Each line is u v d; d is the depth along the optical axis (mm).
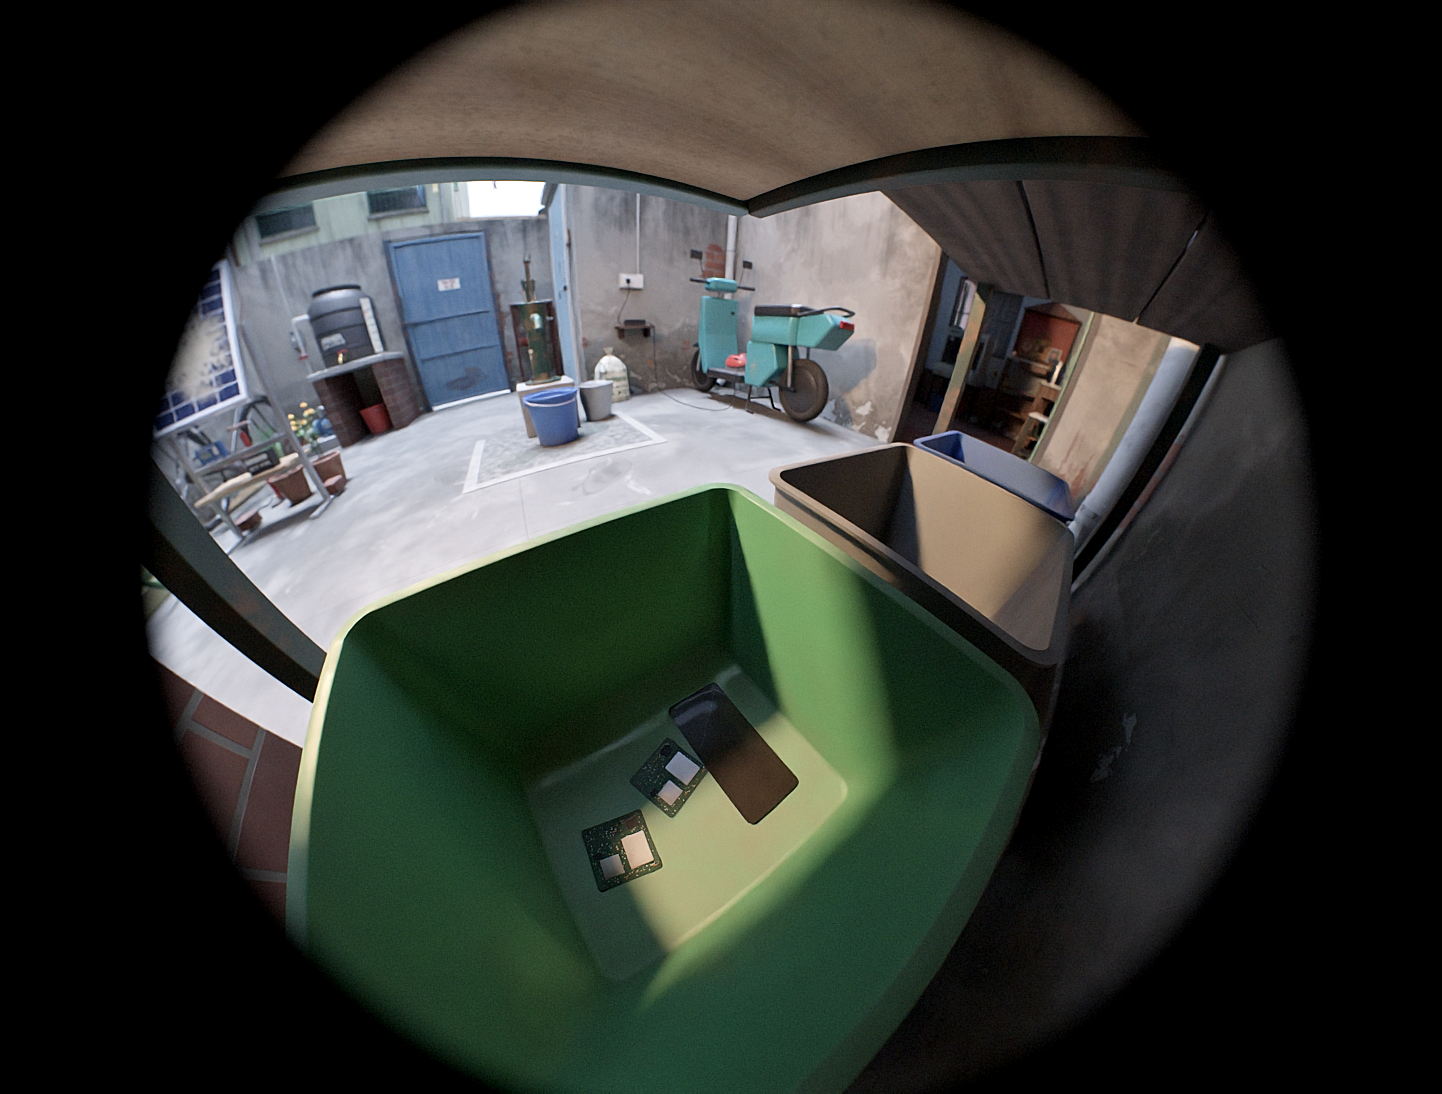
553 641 251
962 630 190
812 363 1667
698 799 262
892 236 1214
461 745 188
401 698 147
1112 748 176
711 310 2076
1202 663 120
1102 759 180
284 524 777
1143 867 71
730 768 287
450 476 1164
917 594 216
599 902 174
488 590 191
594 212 1498
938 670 167
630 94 59
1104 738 197
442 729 175
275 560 595
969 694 152
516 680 242
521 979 77
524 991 72
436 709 181
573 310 2063
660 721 326
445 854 104
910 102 51
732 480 1197
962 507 430
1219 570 137
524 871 155
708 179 137
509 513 931
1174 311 183
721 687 368
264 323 924
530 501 999
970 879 66
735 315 2210
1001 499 374
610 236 1674
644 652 340
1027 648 152
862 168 105
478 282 2121
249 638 96
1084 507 558
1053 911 103
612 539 244
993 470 630
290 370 1293
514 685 242
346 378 1655
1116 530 465
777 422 1971
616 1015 84
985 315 520
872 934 70
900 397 1650
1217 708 87
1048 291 379
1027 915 118
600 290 1902
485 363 2655
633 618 303
